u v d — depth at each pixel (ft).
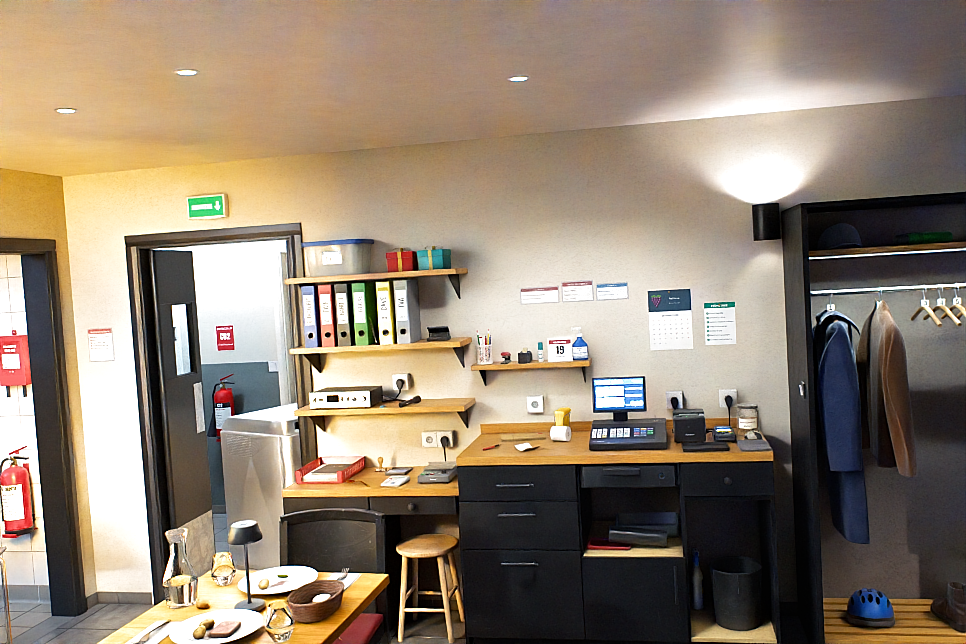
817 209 12.567
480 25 7.969
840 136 13.585
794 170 13.747
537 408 14.618
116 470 16.407
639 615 12.732
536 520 12.945
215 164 15.645
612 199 14.322
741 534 14.180
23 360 16.474
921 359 13.515
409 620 14.917
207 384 22.591
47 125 11.367
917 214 13.401
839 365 11.968
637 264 14.307
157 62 8.577
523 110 12.346
